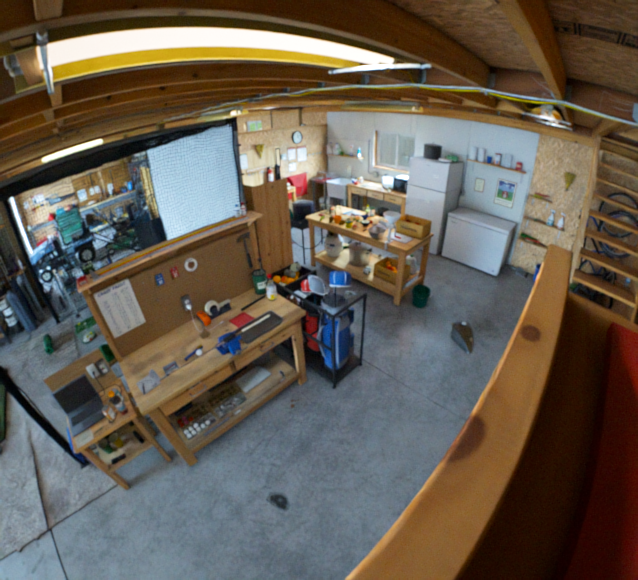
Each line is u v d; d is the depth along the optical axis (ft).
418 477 6.898
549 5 1.229
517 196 14.444
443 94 8.188
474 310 12.904
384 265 14.607
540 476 0.261
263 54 2.508
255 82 5.219
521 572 0.178
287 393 9.344
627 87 2.326
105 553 4.429
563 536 0.196
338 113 20.079
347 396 9.255
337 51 2.489
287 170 20.460
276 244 9.649
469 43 2.816
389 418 8.526
